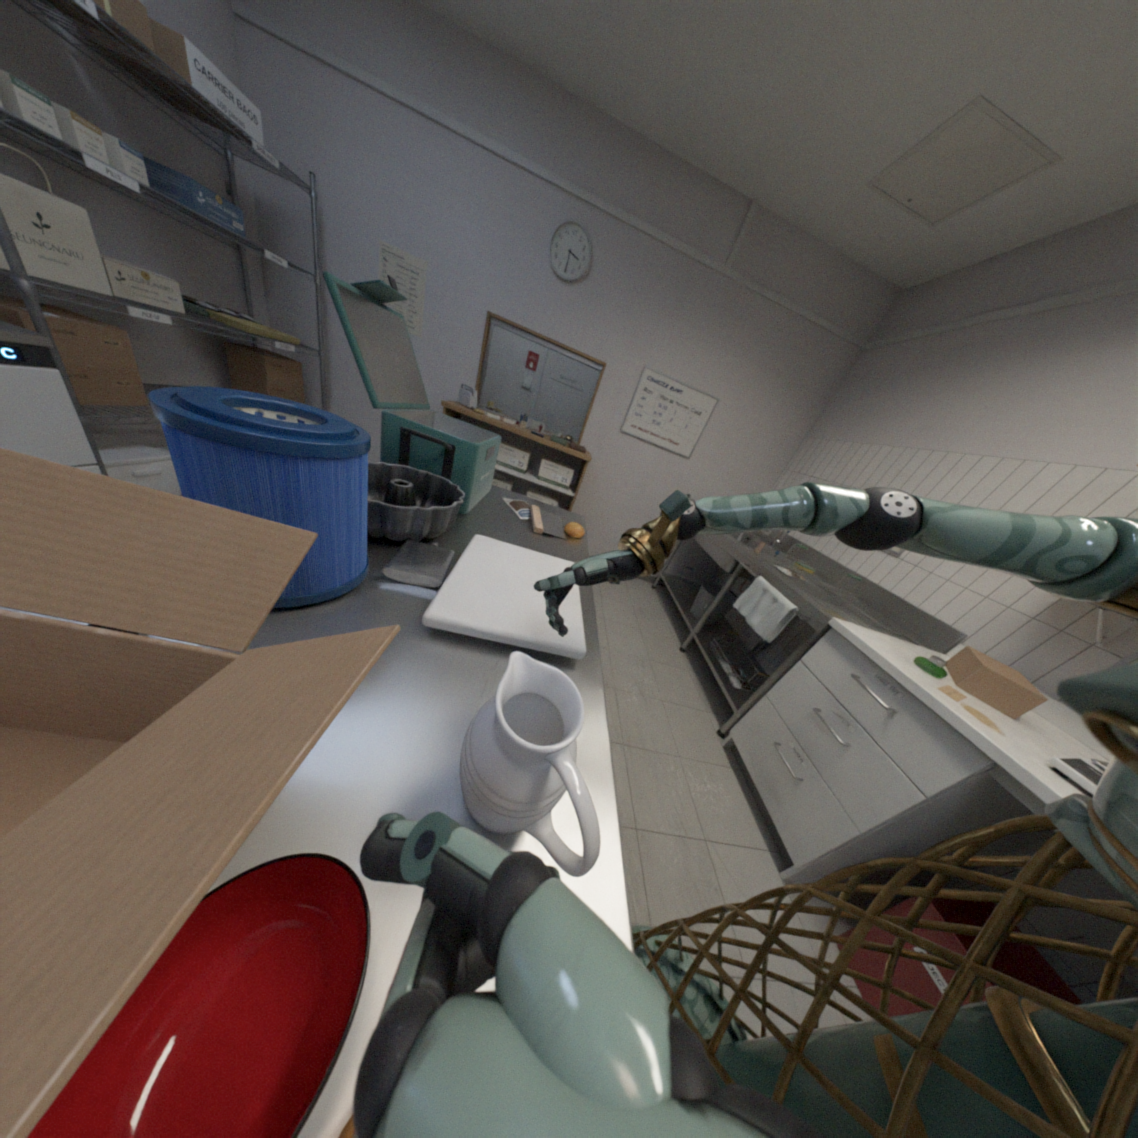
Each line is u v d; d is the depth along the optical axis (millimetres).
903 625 1381
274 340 1608
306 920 181
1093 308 1133
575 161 1631
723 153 1516
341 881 181
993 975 241
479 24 1386
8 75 805
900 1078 348
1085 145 1023
